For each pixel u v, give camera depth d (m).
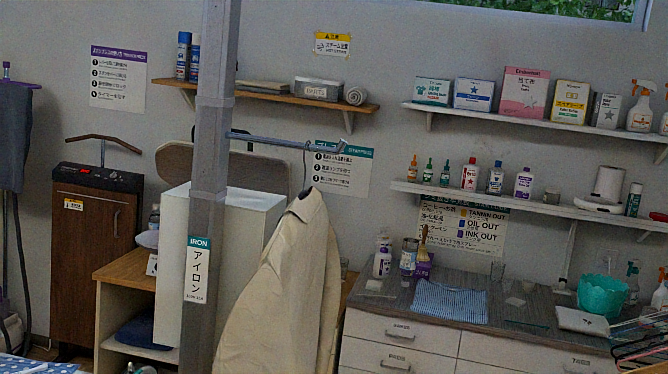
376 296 2.549
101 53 3.184
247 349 1.199
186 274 1.433
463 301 2.564
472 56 2.826
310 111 3.023
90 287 3.239
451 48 2.837
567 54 2.744
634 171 2.777
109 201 3.123
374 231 3.070
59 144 3.333
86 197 3.145
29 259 3.505
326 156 3.046
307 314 1.505
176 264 1.505
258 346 1.196
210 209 1.394
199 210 1.397
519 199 2.794
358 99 2.763
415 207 3.007
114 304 2.922
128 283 2.699
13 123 3.031
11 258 3.528
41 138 3.348
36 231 3.462
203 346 1.463
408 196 3.004
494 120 2.858
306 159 3.072
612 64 2.715
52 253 3.247
